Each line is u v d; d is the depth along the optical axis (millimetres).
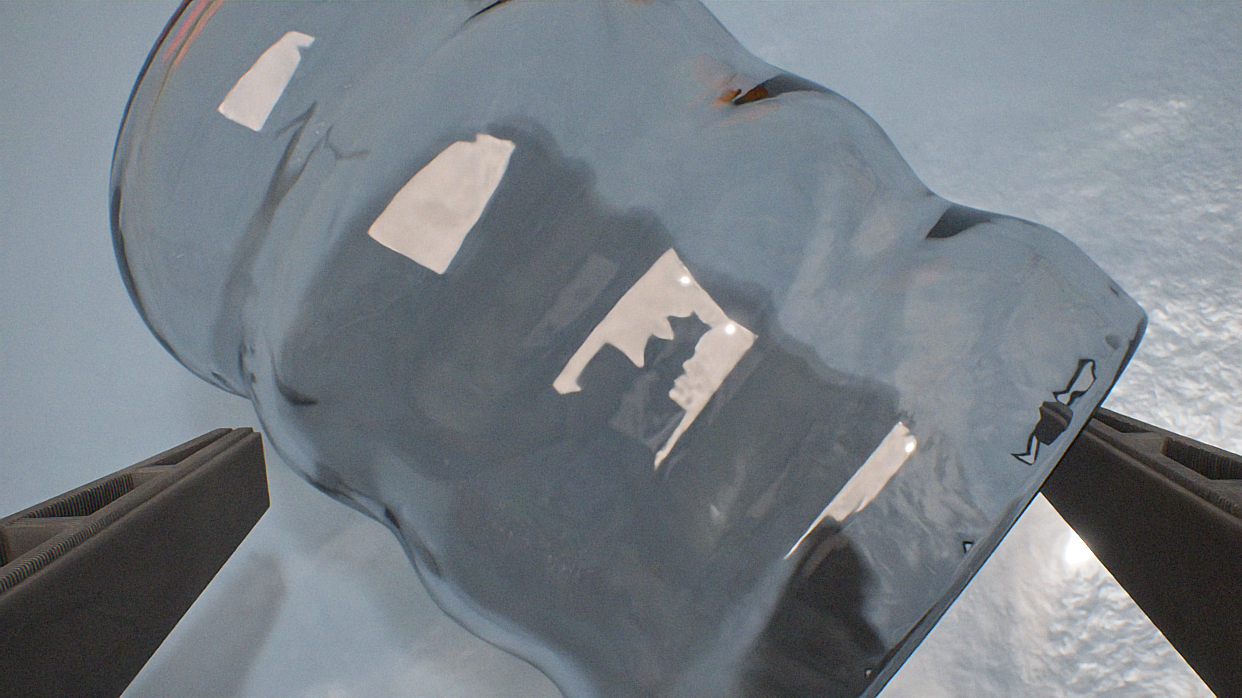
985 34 185
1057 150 177
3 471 184
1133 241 171
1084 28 183
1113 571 94
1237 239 169
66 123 204
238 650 170
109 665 81
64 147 202
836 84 186
